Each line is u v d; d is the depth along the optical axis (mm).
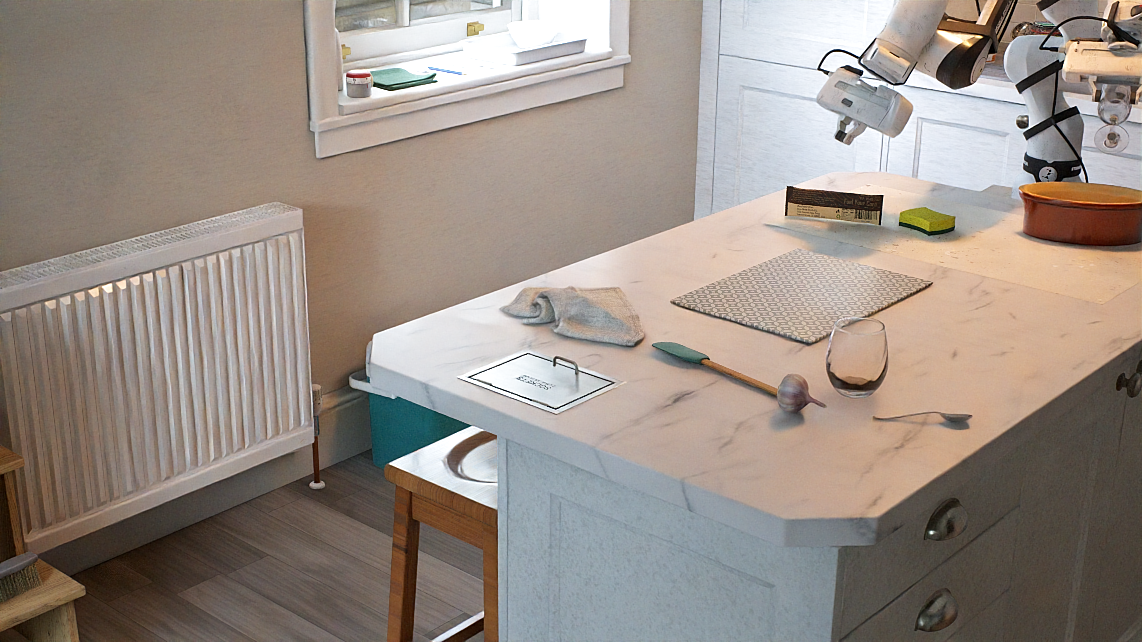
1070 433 2359
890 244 2856
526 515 2217
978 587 2225
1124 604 2802
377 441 3988
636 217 4808
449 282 4231
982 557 2209
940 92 4339
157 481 3467
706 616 2043
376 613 3346
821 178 3288
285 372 3688
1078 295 2600
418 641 3243
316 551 3599
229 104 3530
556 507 2178
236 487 3796
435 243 4152
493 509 2413
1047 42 3200
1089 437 2452
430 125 4010
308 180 3762
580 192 4569
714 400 2171
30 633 3130
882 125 2778
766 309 2502
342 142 3794
